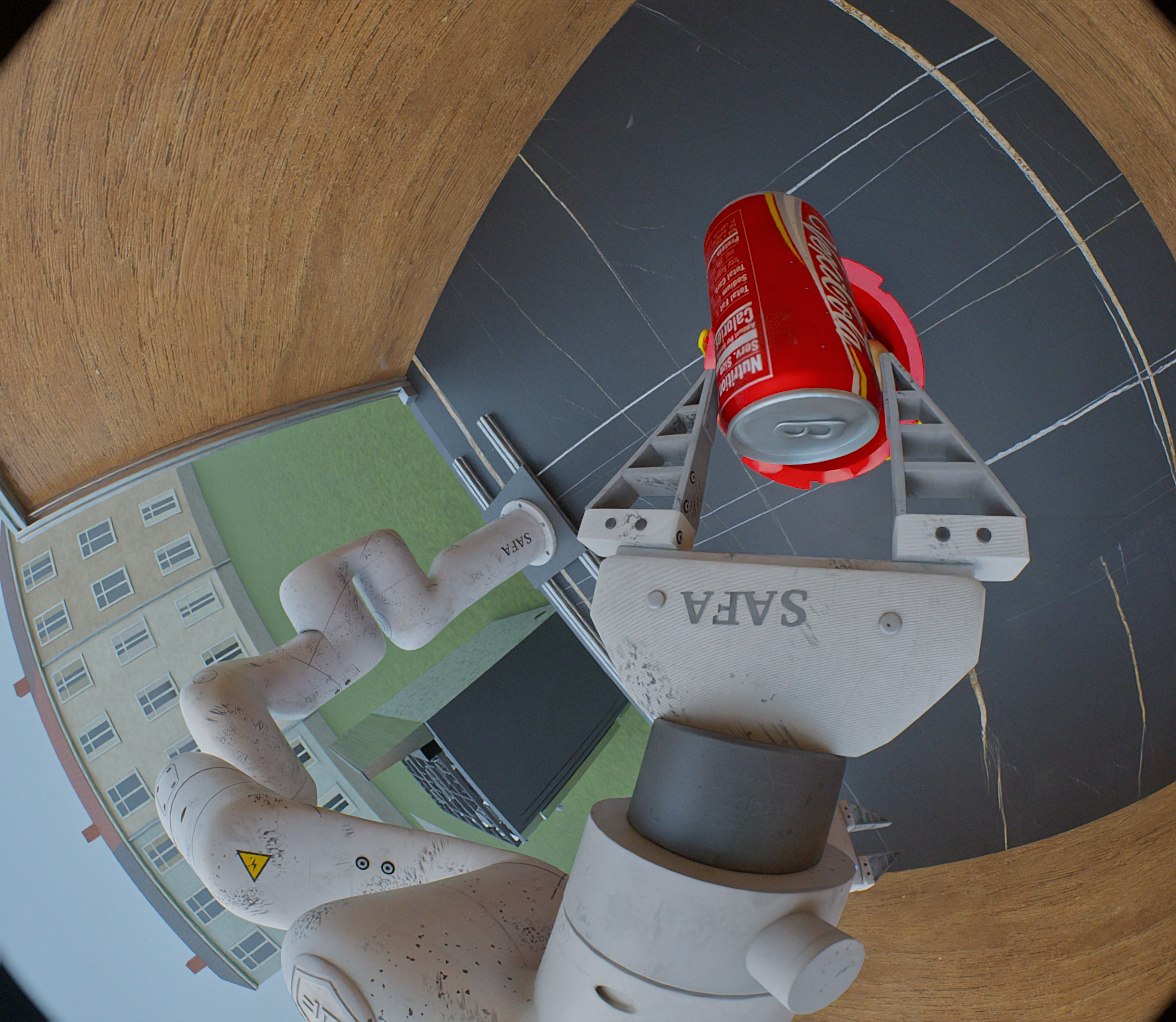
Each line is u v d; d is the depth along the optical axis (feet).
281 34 0.521
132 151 0.465
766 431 0.537
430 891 0.364
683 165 1.363
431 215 1.723
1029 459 1.083
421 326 2.452
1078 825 1.135
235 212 0.982
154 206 0.687
